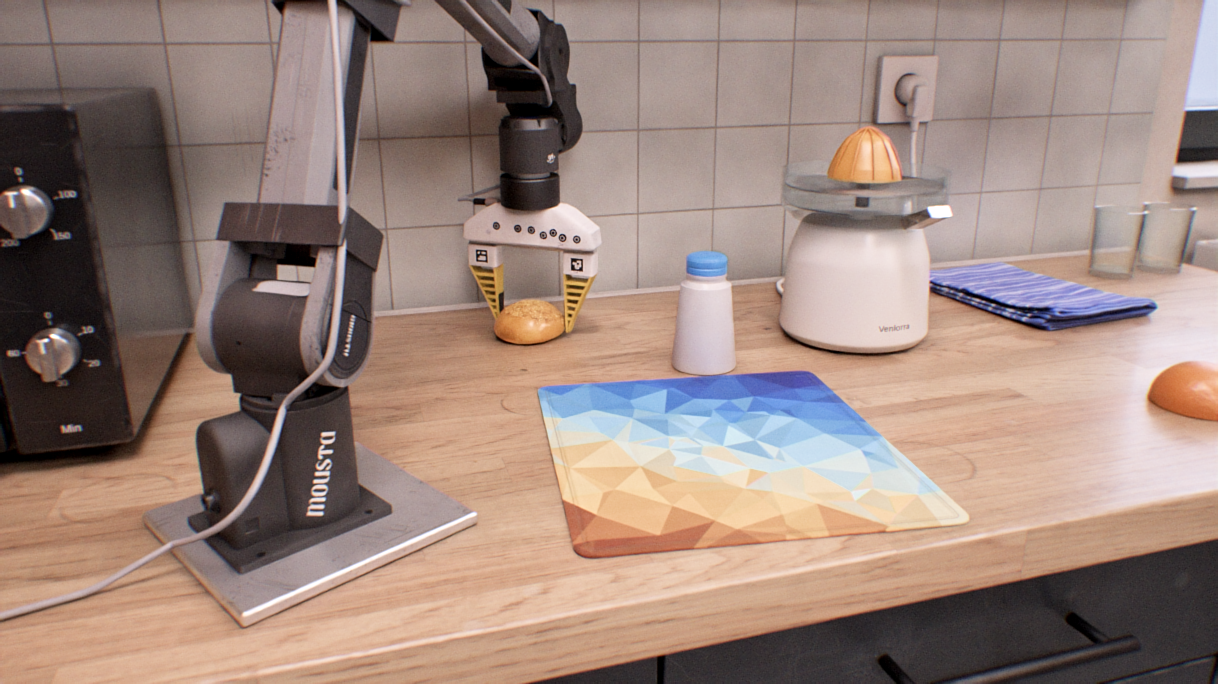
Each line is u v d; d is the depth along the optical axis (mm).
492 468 640
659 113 1042
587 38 993
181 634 460
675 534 548
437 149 980
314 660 440
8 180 575
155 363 740
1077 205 1262
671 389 782
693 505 582
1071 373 818
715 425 706
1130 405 744
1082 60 1193
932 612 609
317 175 511
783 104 1085
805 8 1057
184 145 905
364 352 533
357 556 513
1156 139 1282
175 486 617
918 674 623
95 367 624
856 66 1099
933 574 544
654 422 713
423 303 1026
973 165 1191
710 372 817
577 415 728
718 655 564
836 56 1087
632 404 749
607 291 1089
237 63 897
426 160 980
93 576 511
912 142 1116
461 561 524
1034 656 653
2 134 567
